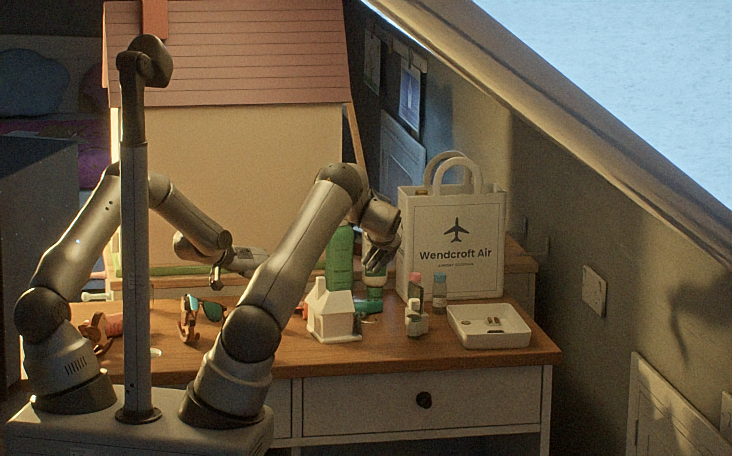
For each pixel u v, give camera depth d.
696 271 3.627
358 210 3.737
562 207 4.510
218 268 3.930
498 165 5.099
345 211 3.486
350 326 4.060
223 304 4.318
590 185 4.283
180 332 4.062
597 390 4.294
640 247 3.951
